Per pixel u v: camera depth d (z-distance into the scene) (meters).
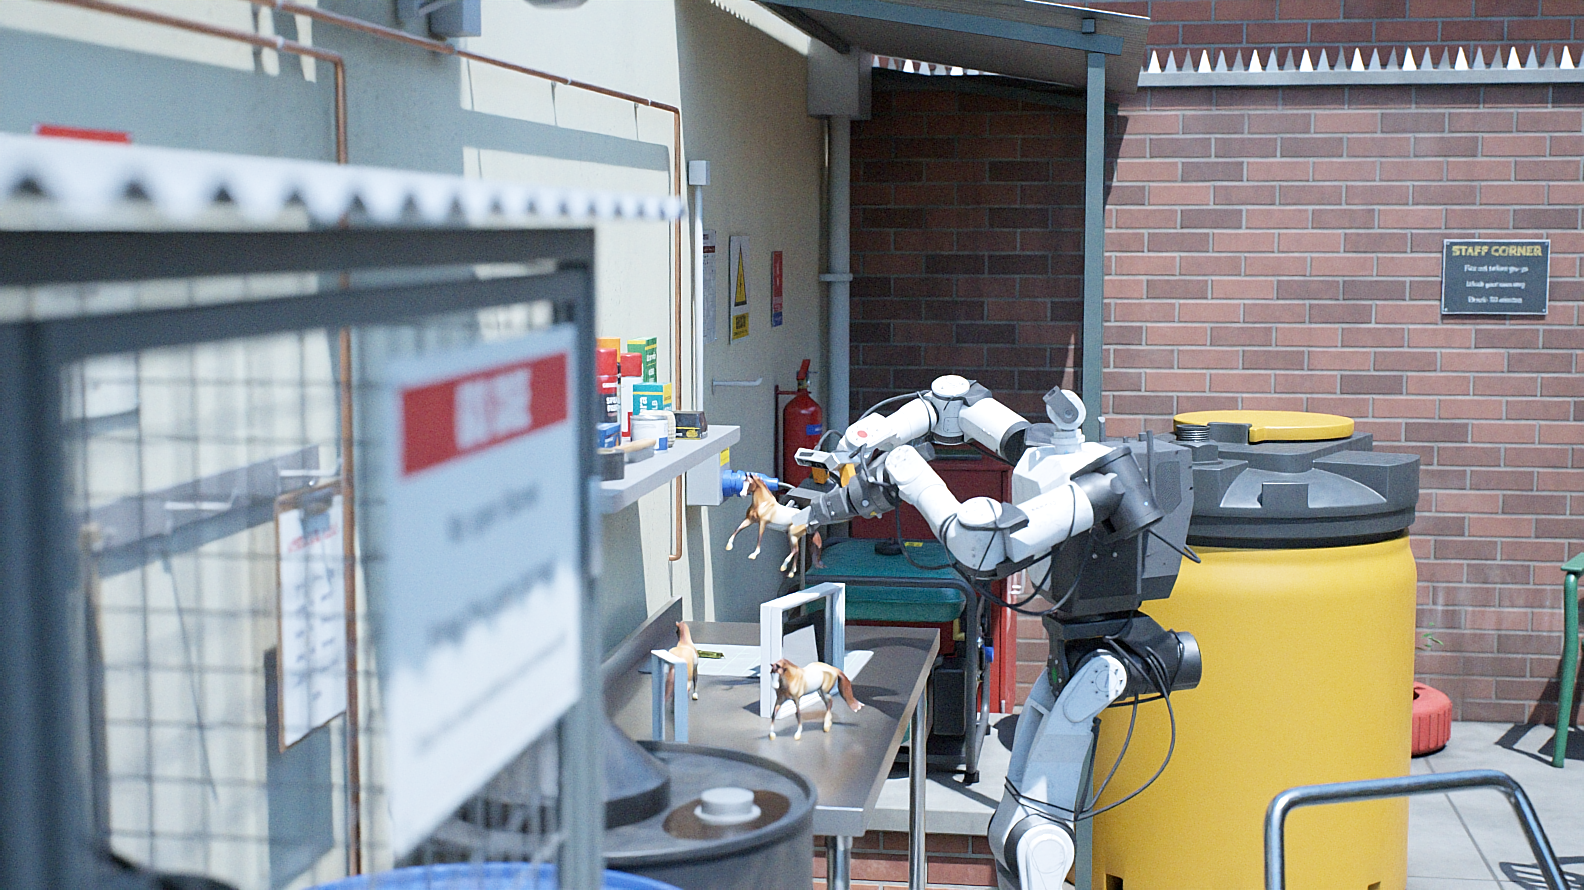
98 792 0.924
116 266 0.899
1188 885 5.455
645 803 2.761
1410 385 7.547
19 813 0.831
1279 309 7.590
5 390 0.815
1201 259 7.615
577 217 1.397
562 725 1.731
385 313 1.241
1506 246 7.439
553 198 1.348
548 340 1.588
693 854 2.608
